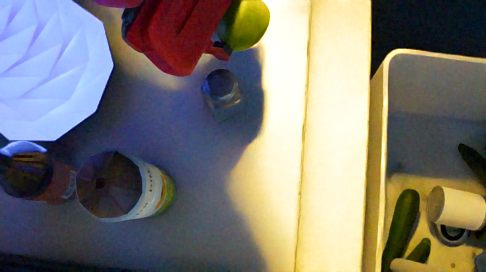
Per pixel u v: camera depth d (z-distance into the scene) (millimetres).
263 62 585
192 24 412
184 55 414
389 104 931
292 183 558
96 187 339
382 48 1599
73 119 521
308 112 600
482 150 977
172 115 569
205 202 551
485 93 812
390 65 732
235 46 476
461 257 932
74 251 535
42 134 517
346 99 604
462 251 934
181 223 545
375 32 1609
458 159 971
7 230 536
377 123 692
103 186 339
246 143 565
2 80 430
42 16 444
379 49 1598
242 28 462
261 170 560
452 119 984
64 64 480
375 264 627
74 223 541
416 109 945
